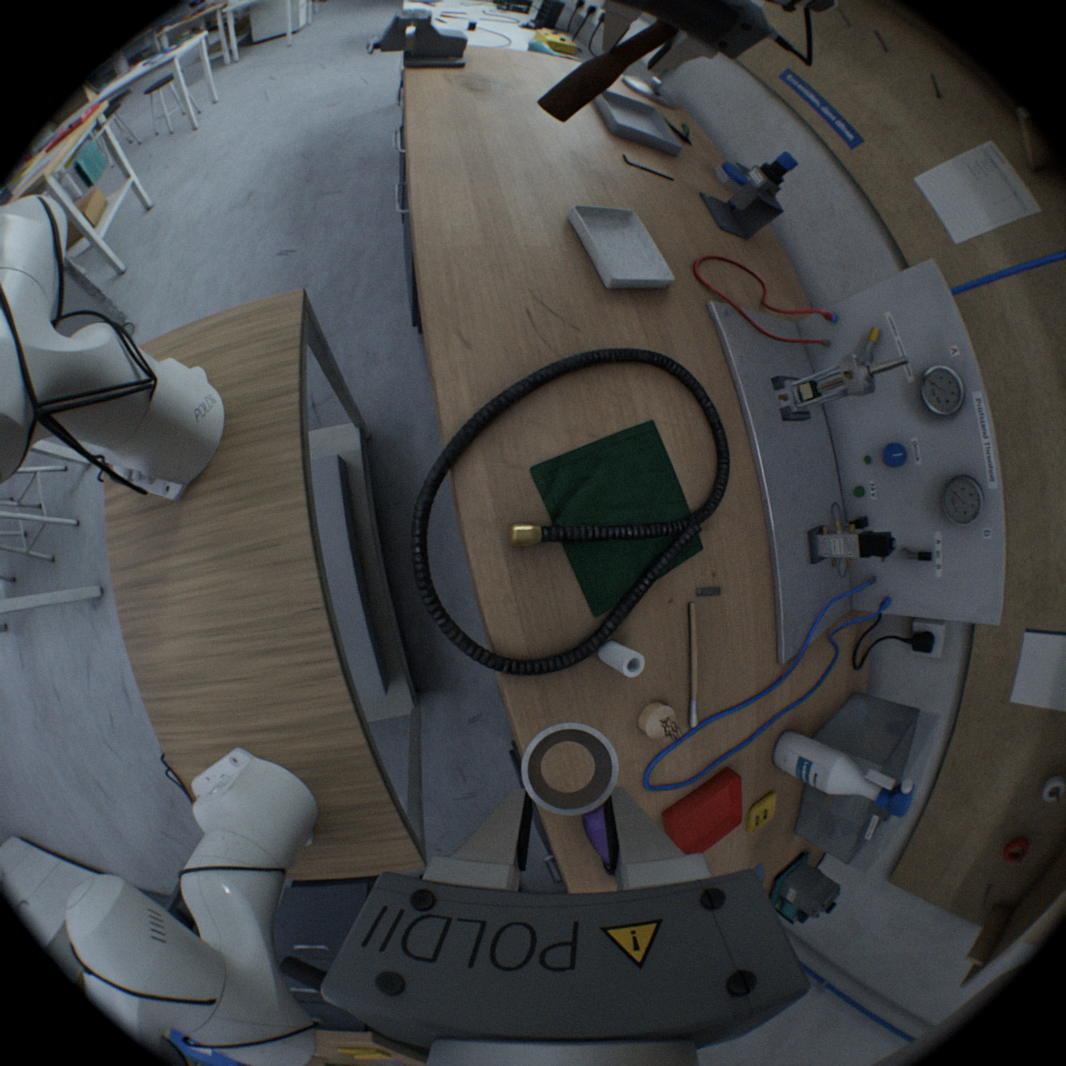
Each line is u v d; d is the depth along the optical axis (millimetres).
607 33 73
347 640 840
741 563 404
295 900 735
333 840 363
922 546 345
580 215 344
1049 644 157
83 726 567
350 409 807
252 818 247
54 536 577
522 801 113
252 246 888
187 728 304
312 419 1028
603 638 327
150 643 293
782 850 487
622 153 381
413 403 1137
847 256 400
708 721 383
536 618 323
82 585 654
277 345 361
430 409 1155
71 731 518
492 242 314
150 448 232
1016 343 157
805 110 244
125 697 710
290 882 876
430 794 1118
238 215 834
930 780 368
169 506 313
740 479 407
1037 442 171
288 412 371
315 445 906
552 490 328
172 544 314
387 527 1110
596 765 176
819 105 209
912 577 367
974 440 234
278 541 368
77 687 586
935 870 244
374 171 1036
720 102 394
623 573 349
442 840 1119
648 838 88
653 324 373
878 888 391
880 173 221
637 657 300
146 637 291
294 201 926
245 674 346
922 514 339
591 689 339
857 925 392
